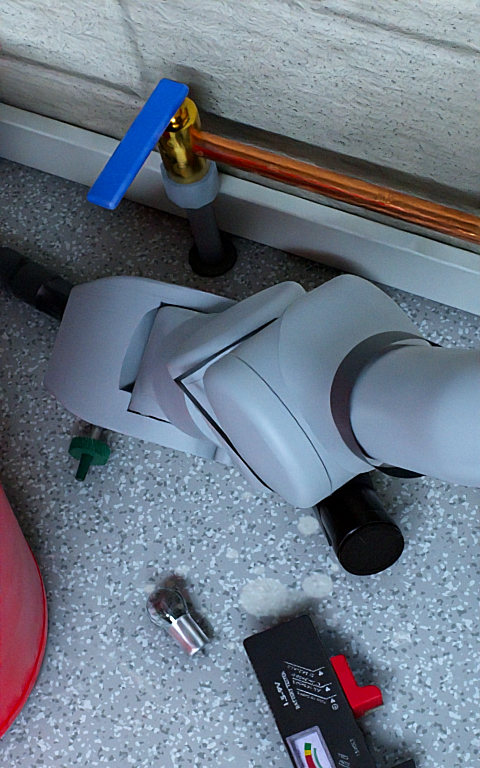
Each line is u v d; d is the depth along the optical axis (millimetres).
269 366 527
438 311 936
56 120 986
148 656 854
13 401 946
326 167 891
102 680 850
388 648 837
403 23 744
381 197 816
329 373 497
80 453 904
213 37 828
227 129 905
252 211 944
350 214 919
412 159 843
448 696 820
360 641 841
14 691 819
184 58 859
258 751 819
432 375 419
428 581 852
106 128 970
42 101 978
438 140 816
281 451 520
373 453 470
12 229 1010
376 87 800
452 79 765
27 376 953
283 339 530
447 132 806
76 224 1005
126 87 915
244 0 786
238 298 960
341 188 824
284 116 864
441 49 748
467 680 822
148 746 829
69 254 994
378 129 833
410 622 842
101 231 999
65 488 912
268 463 531
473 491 875
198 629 842
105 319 780
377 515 816
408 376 434
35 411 940
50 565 889
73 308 811
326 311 533
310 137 871
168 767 822
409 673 829
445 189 854
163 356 709
